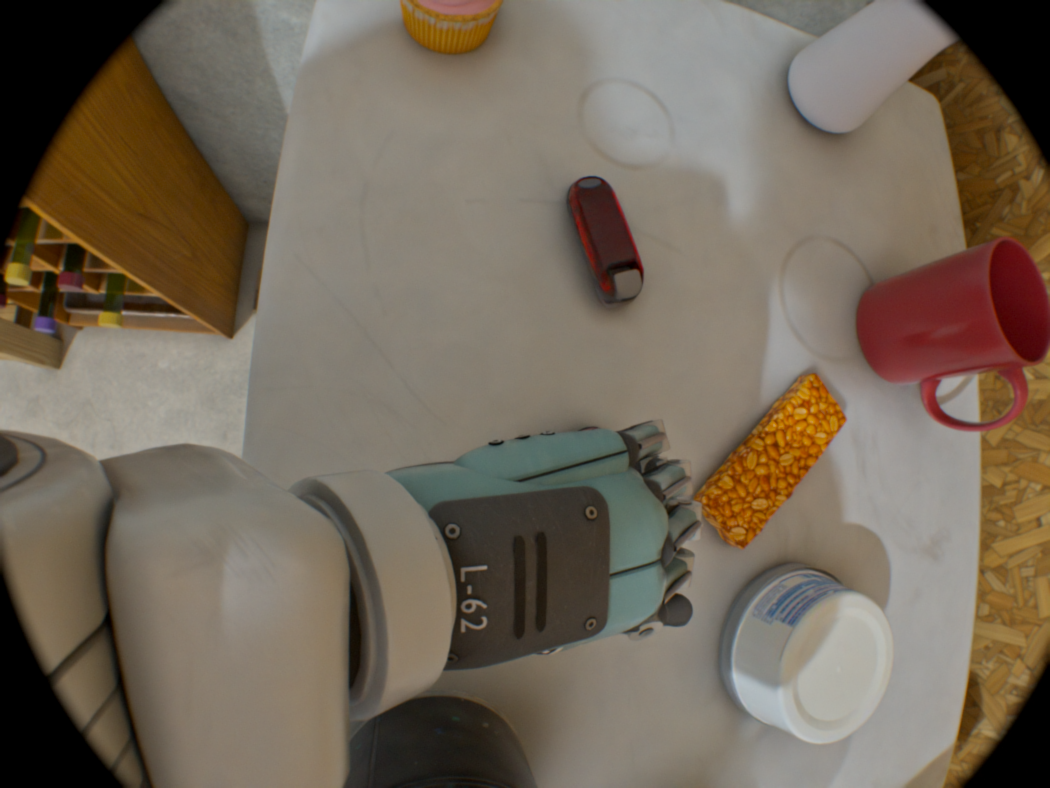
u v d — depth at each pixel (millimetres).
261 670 53
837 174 343
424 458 252
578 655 265
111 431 914
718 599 289
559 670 261
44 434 873
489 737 211
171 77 563
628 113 300
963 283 255
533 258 276
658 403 289
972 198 441
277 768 56
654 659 276
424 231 261
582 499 104
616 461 113
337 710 61
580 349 279
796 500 309
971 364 271
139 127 548
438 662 78
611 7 305
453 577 85
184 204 715
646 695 273
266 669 53
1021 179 383
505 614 91
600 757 263
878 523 326
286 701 55
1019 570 381
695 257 303
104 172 493
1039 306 267
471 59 276
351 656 71
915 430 343
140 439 929
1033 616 358
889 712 320
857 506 322
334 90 254
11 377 857
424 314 258
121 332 932
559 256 280
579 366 278
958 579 346
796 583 277
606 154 293
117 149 510
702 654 284
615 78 300
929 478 343
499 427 263
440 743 195
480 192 271
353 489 80
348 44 258
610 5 305
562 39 293
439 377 257
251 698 53
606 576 105
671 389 292
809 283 326
